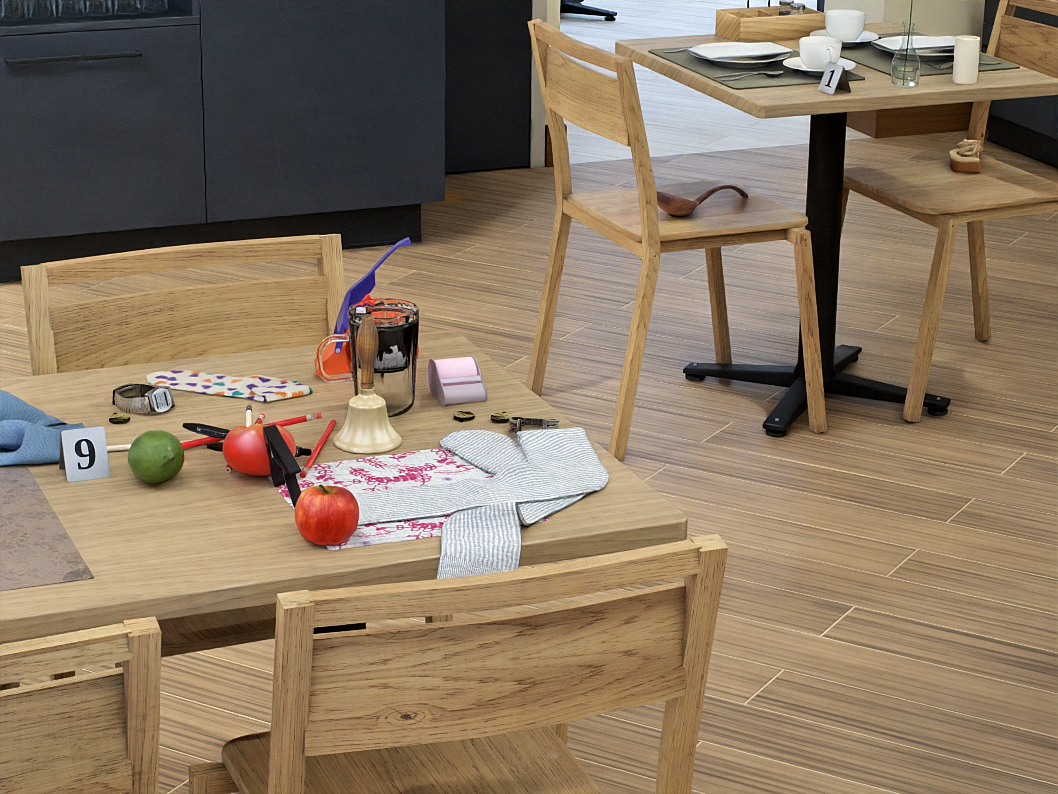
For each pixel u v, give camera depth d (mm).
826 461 5072
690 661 2533
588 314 6021
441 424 3034
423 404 3104
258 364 3247
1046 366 5678
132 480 2842
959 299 6177
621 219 5089
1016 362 5703
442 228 6760
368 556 2637
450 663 2417
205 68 6201
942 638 4255
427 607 2361
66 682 2276
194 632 3145
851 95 4882
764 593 4429
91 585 2556
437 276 6318
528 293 6184
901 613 4353
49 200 6154
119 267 3436
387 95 6408
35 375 3391
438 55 6427
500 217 6877
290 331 3548
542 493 2793
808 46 5018
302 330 3553
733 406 5389
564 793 2749
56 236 6241
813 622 4312
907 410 5299
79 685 2280
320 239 3536
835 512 4804
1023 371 5642
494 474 2862
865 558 4588
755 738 3890
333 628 3007
